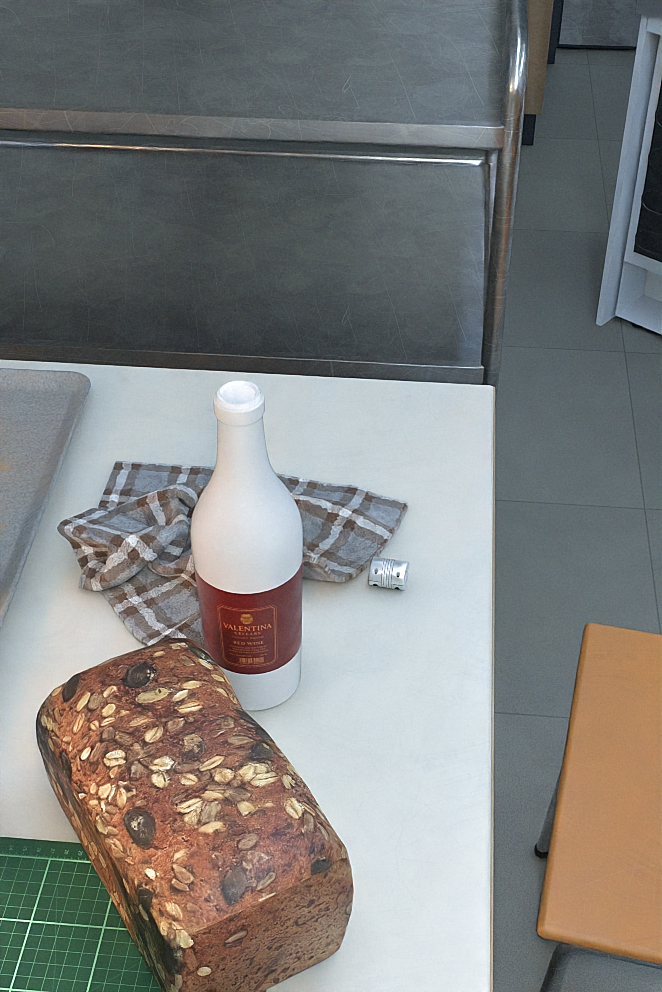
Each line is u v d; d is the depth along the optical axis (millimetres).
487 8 1767
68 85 1580
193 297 1825
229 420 889
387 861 945
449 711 1051
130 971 878
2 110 1517
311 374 1711
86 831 906
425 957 888
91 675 924
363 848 953
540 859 1817
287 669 1032
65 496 1253
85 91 1567
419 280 1857
